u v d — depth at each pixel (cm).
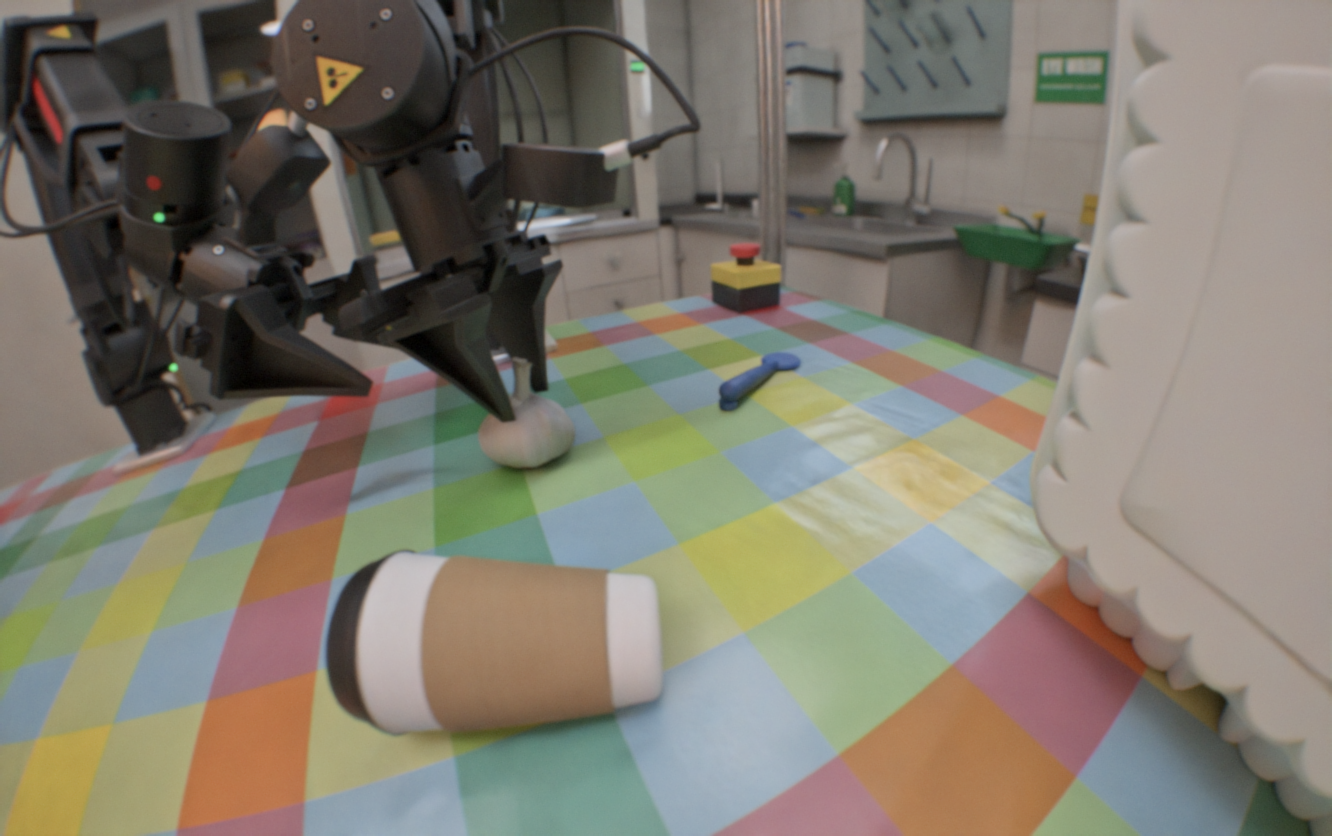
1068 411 13.9
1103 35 75.9
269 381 20.4
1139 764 10.2
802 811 11.6
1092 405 11.1
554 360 46.3
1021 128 104.6
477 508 25.7
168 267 18.4
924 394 35.4
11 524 21.5
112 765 9.4
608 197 20.9
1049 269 105.4
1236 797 7.9
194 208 18.1
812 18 148.7
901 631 17.1
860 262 109.2
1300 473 5.7
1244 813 7.3
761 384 38.5
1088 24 77.6
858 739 13.5
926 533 21.9
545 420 27.3
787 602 19.1
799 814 11.5
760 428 32.2
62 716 10.2
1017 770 11.4
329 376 21.4
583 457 30.1
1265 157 5.2
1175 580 8.8
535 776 12.8
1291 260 5.3
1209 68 5.7
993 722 13.1
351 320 16.7
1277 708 5.7
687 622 18.5
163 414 32.4
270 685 14.7
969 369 39.3
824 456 28.7
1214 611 7.7
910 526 22.5
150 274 18.5
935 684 14.8
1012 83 101.3
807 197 184.2
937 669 15.4
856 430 31.2
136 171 14.7
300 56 11.7
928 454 28.0
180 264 19.0
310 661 16.0
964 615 17.3
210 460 31.7
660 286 190.0
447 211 20.3
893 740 13.2
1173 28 6.0
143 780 9.5
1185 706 11.3
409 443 32.9
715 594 19.8
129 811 8.3
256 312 17.6
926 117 127.6
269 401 42.7
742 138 209.2
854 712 14.4
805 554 21.5
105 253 17.4
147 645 15.0
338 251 121.1
